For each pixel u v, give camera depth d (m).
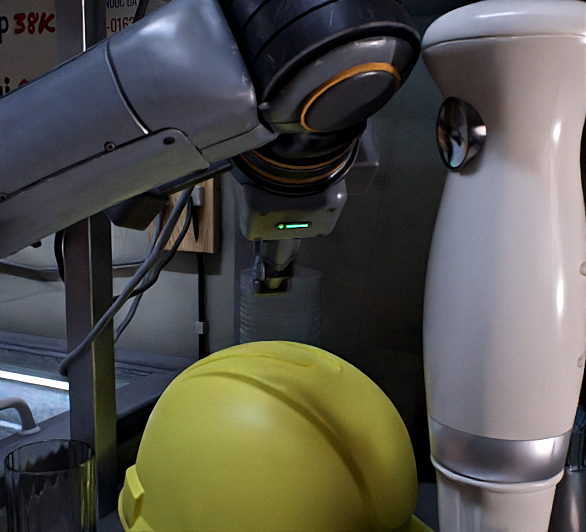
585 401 0.666
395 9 0.271
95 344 0.645
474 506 0.293
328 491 0.517
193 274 0.986
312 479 0.517
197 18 0.283
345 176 0.373
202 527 0.530
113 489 0.683
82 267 0.634
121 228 1.026
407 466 0.554
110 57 0.279
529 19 0.249
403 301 0.866
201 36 0.280
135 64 0.275
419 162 0.835
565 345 0.273
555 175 0.269
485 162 0.273
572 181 0.273
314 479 0.517
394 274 0.866
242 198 0.377
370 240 0.873
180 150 0.292
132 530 0.579
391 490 0.533
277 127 0.298
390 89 0.288
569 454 0.523
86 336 0.643
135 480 0.591
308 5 0.264
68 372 0.658
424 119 0.826
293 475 0.516
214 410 0.545
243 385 0.556
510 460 0.281
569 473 0.524
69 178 0.287
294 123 0.294
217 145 0.299
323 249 0.900
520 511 0.289
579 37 0.250
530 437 0.279
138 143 0.281
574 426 0.527
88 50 0.294
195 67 0.274
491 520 0.291
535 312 0.268
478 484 0.287
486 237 0.271
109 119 0.277
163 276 1.007
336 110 0.285
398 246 0.859
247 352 0.588
